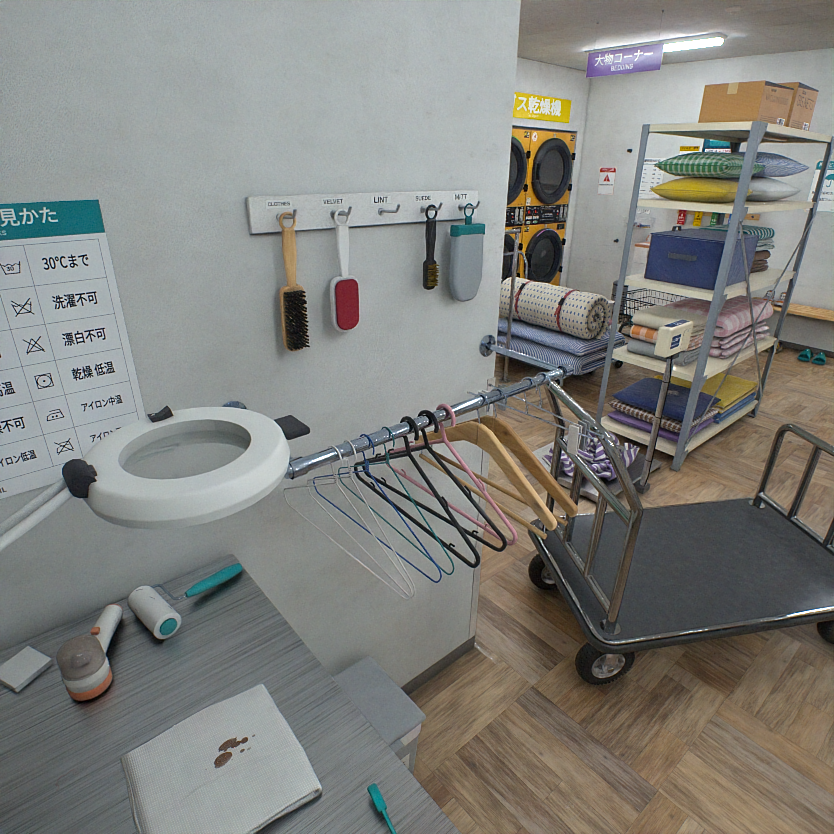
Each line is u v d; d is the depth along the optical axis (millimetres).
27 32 651
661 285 2864
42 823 631
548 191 6573
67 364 806
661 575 1871
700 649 1935
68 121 709
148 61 744
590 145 6288
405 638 1644
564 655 1913
